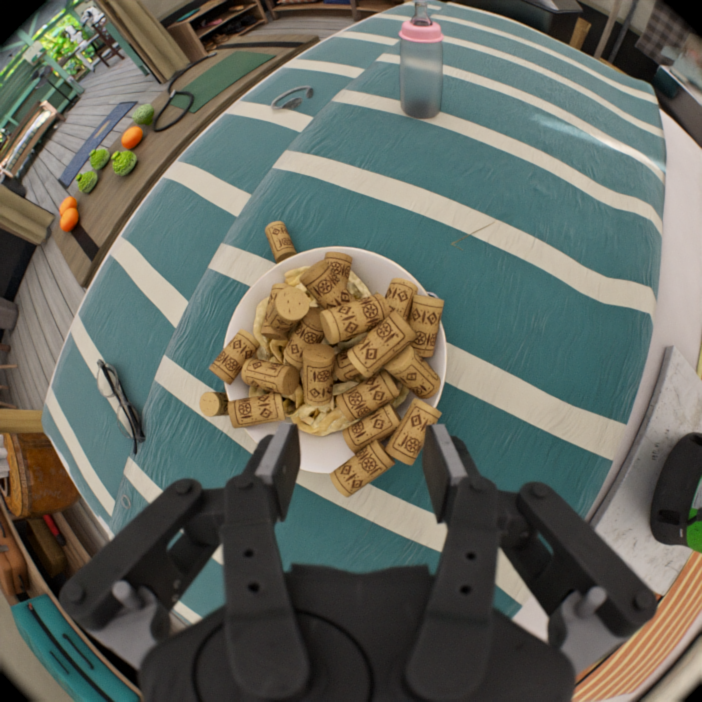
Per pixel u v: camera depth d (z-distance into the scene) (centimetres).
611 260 26.3
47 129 201.4
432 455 10.9
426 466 11.8
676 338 25.1
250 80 55.2
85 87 203.5
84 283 54.2
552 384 26.9
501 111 31.8
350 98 35.1
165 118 57.7
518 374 27.8
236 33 124.6
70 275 114.5
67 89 169.4
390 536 27.5
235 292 32.9
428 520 27.2
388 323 20.2
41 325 115.6
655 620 18.0
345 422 27.0
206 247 34.7
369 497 28.3
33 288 123.5
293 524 28.9
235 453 30.7
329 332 20.7
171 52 103.0
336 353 26.4
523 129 31.0
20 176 193.1
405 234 31.1
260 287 27.3
